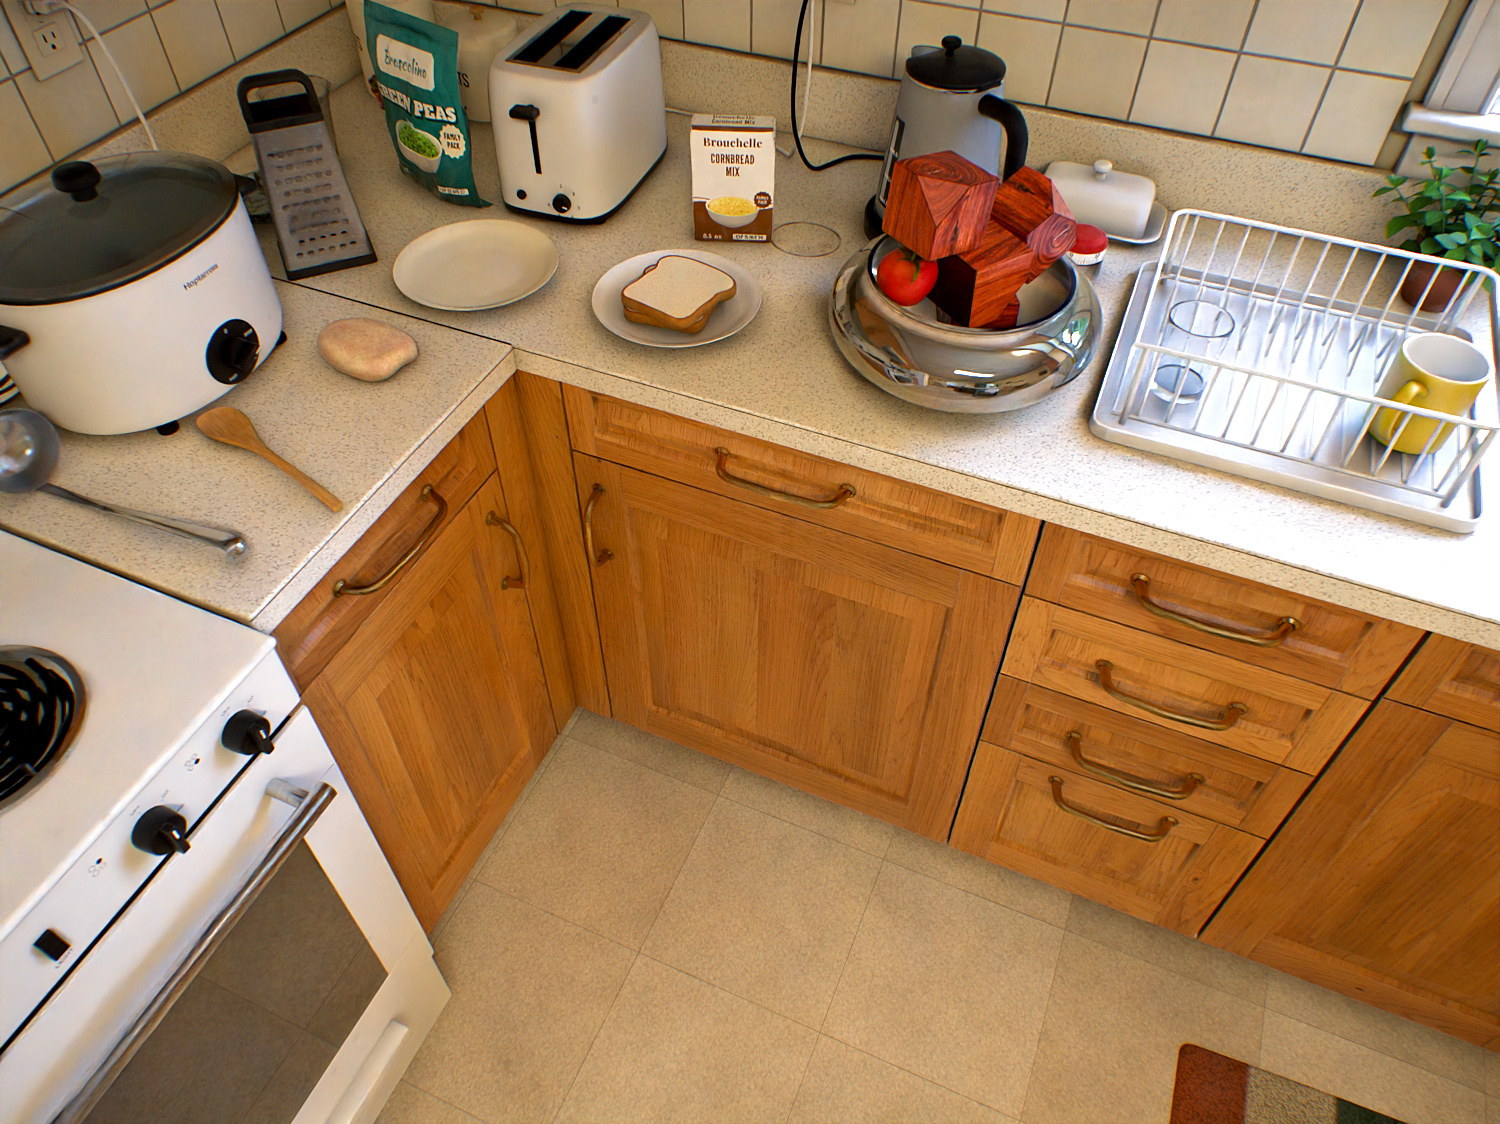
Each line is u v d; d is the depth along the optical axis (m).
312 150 1.248
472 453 1.305
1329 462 1.102
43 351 1.031
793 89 1.433
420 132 1.392
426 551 1.273
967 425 1.148
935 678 1.416
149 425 1.117
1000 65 1.251
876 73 1.499
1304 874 1.383
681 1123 1.516
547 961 1.672
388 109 1.436
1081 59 1.378
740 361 1.224
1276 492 1.079
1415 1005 1.480
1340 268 1.358
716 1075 1.559
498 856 1.793
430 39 1.314
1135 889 1.572
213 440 1.129
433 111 1.364
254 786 0.992
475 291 1.308
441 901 1.596
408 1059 1.511
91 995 0.876
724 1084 1.551
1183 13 1.296
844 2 1.444
